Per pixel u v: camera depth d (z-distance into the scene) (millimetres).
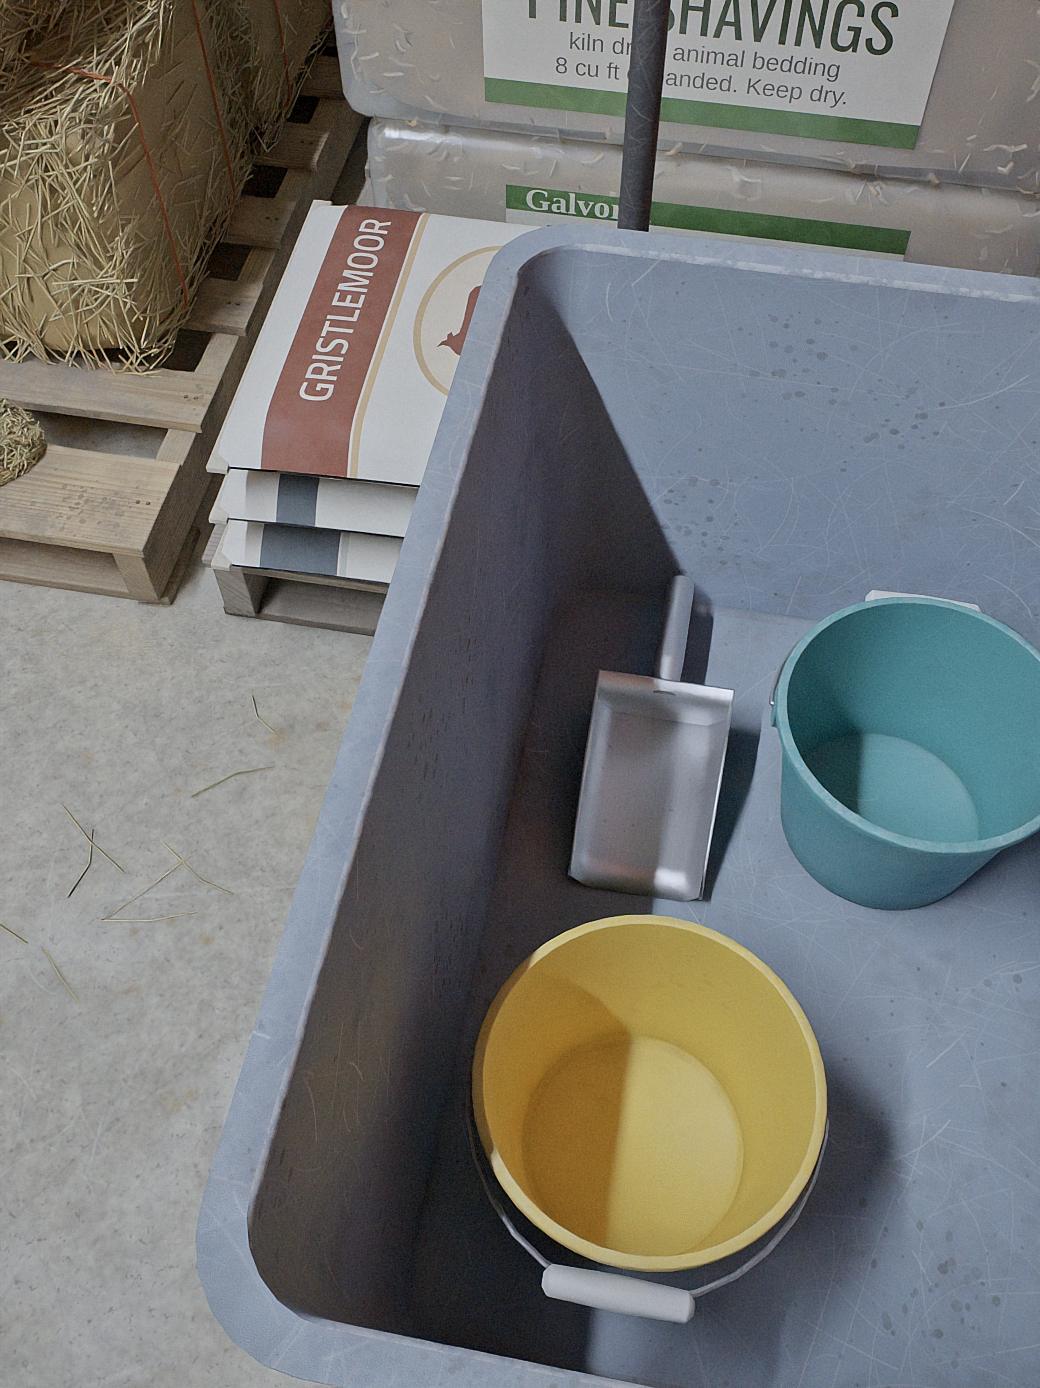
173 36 1581
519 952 1034
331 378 1331
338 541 1452
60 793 1501
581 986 919
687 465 1090
